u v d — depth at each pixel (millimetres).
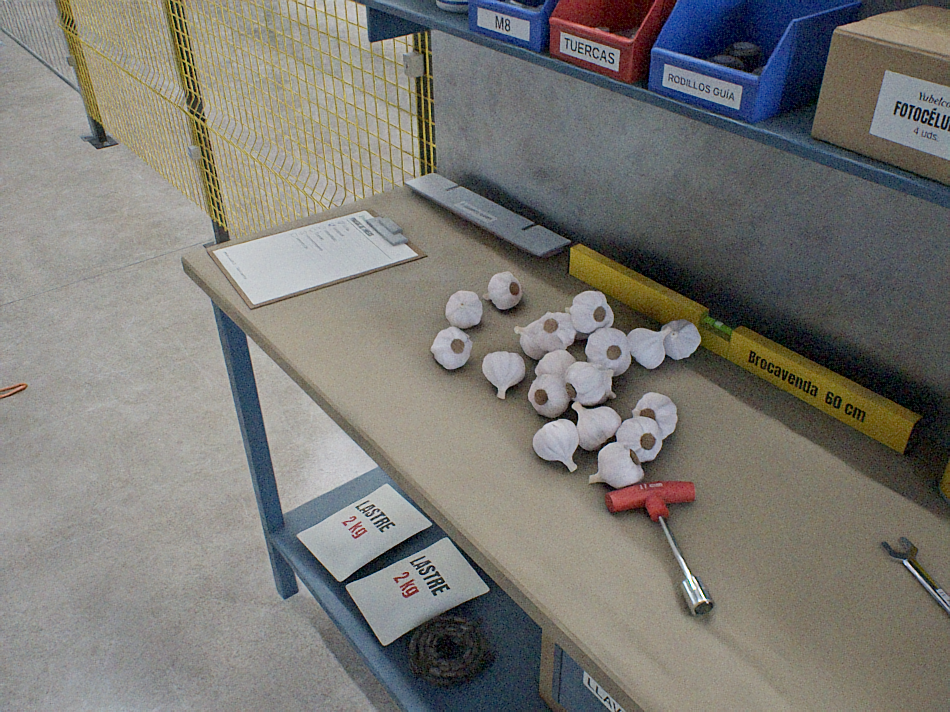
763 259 1179
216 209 3210
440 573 1709
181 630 1932
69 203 3786
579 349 1246
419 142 1905
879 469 1032
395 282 1411
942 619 854
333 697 1790
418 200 1667
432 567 1717
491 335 1279
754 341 1170
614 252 1419
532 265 1451
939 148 771
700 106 959
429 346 1258
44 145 4355
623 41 1004
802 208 1099
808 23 891
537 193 1525
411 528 1826
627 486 981
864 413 1073
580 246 1399
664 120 1229
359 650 1623
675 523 965
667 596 882
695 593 854
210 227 3575
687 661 819
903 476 1022
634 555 927
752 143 1124
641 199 1324
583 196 1429
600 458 1002
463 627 1614
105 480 2335
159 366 2767
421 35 1760
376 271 1438
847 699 784
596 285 1382
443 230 1561
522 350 1246
